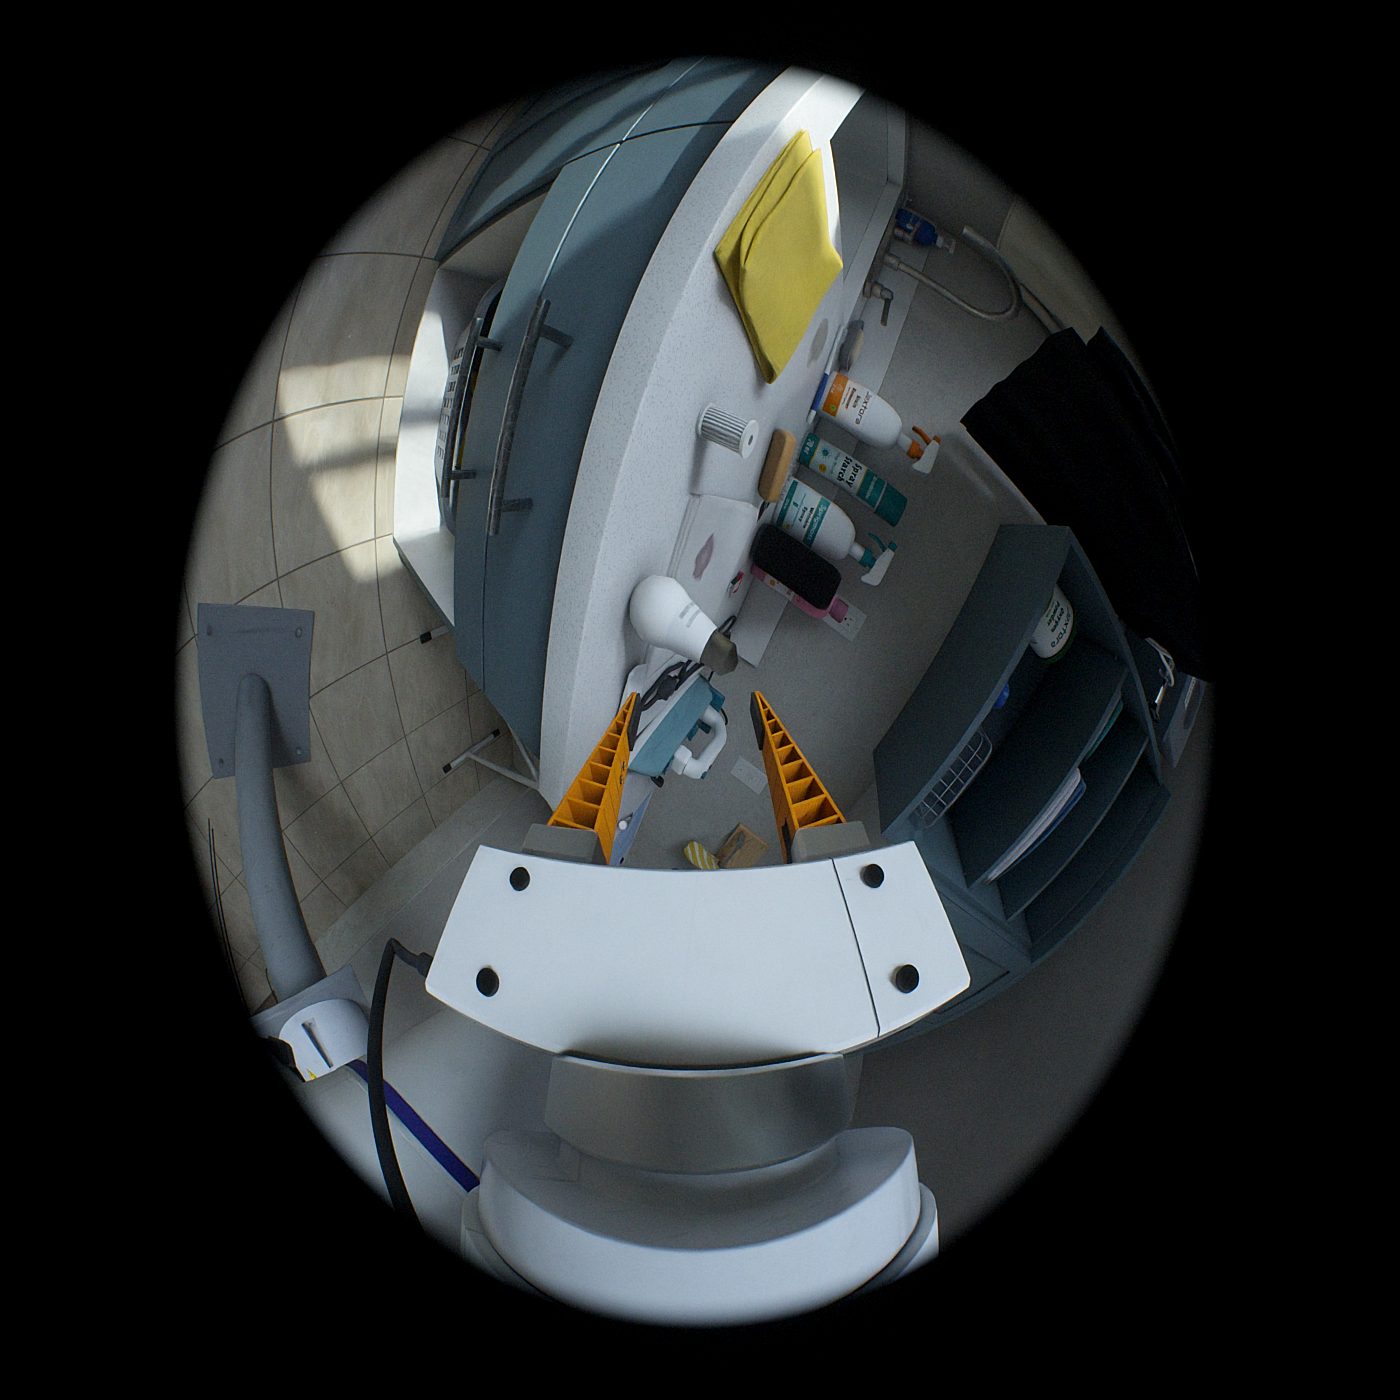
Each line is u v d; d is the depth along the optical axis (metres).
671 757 0.584
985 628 0.421
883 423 0.422
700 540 0.317
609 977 0.052
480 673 0.359
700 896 0.068
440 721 1.007
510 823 1.424
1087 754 0.273
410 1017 0.528
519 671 0.309
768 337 0.186
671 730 0.605
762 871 0.073
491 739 1.351
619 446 0.159
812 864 0.074
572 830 0.093
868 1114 0.709
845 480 0.504
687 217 0.082
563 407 0.185
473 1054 0.066
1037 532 0.286
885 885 0.065
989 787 0.544
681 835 1.192
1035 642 0.337
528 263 0.136
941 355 0.351
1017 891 0.438
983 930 0.413
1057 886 0.382
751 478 0.373
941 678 0.543
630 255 0.117
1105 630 0.206
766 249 0.104
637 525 0.212
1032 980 0.445
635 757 0.553
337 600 0.425
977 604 0.473
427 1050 0.051
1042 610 0.269
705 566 0.375
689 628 0.238
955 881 0.476
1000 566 0.406
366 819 0.703
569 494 0.209
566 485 0.208
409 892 0.873
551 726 0.276
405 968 0.653
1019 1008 0.426
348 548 0.410
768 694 0.843
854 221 0.212
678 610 0.238
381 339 0.201
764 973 0.053
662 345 0.127
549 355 0.171
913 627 0.617
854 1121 0.735
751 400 0.252
